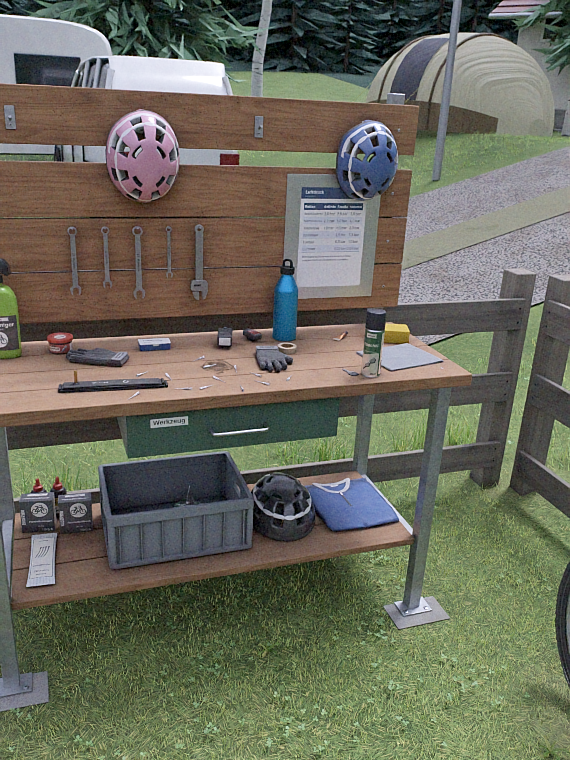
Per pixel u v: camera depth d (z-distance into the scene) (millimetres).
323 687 1880
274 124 1933
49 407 1558
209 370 1820
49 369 1771
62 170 1802
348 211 2094
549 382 2619
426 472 2012
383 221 2145
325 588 2268
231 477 2136
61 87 1732
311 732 1742
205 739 1707
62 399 1602
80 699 1801
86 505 2018
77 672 1878
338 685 1889
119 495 2125
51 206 1825
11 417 1527
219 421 1713
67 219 1849
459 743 1732
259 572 2328
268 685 1877
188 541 1935
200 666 1895
